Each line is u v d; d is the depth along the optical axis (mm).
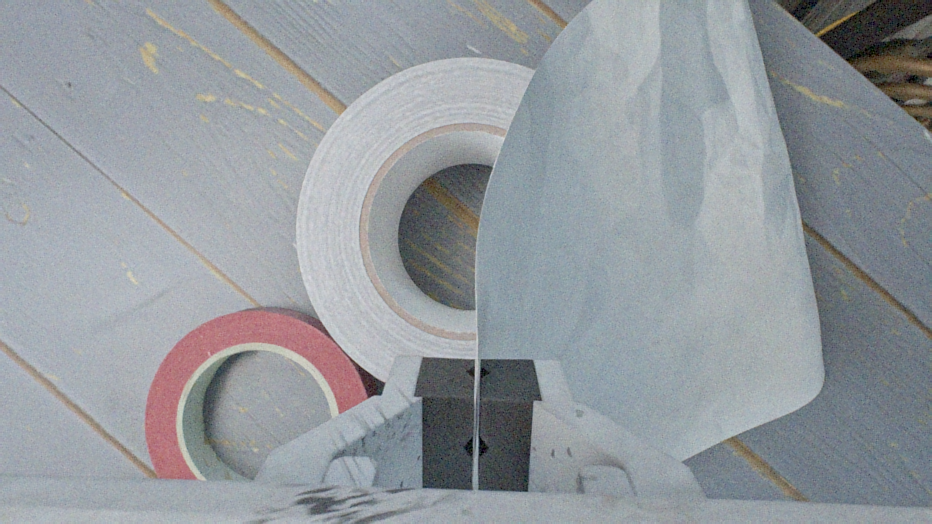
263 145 282
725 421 254
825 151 272
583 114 171
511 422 84
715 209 215
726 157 213
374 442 74
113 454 289
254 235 283
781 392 249
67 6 283
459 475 87
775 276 231
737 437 278
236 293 285
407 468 82
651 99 192
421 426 84
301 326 264
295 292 284
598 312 194
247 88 281
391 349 207
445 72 203
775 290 233
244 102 281
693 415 249
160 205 285
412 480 84
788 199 230
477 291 99
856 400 276
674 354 230
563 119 162
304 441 69
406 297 231
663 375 232
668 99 197
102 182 285
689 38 199
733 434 258
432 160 245
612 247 192
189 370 266
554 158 159
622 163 189
